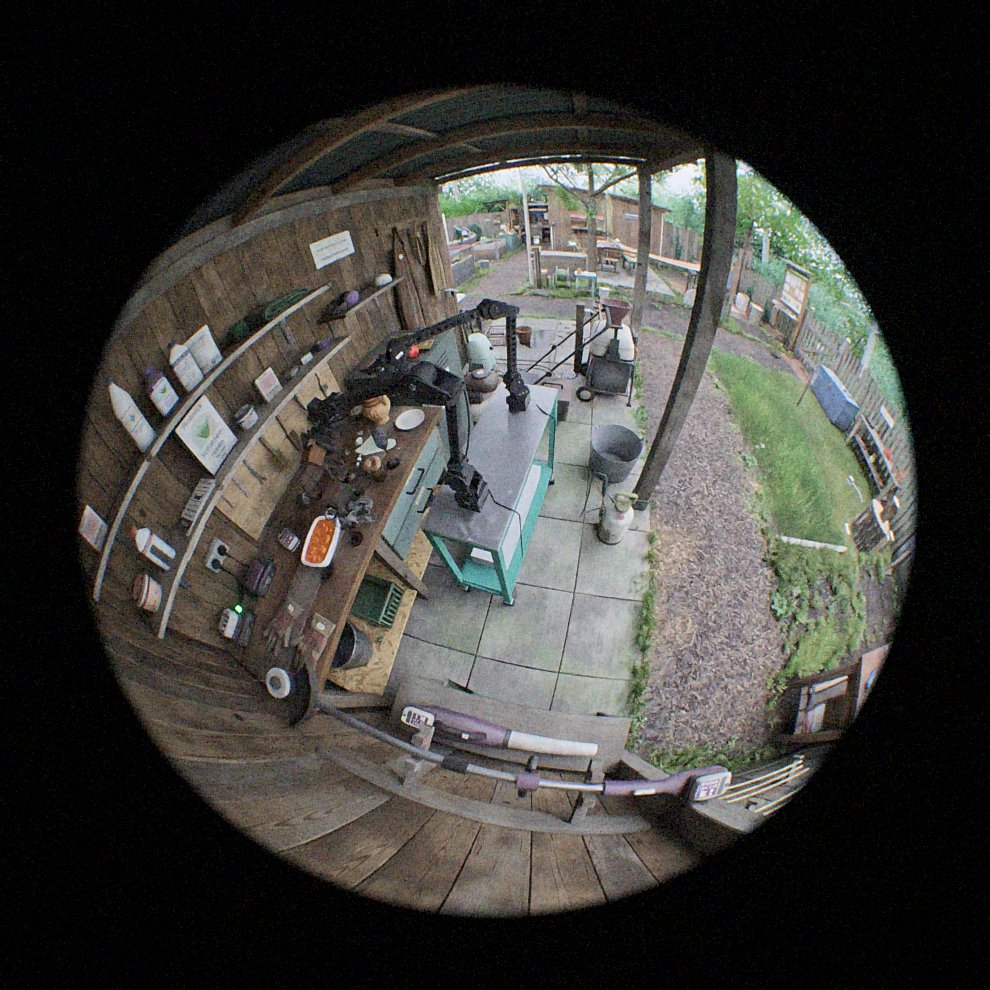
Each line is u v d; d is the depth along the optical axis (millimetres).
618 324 2101
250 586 938
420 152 647
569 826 377
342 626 924
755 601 1457
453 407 774
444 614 1730
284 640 834
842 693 562
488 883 157
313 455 940
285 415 1149
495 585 1584
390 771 551
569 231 6494
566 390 2332
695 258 5706
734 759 846
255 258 652
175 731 160
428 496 1564
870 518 1139
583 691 1385
